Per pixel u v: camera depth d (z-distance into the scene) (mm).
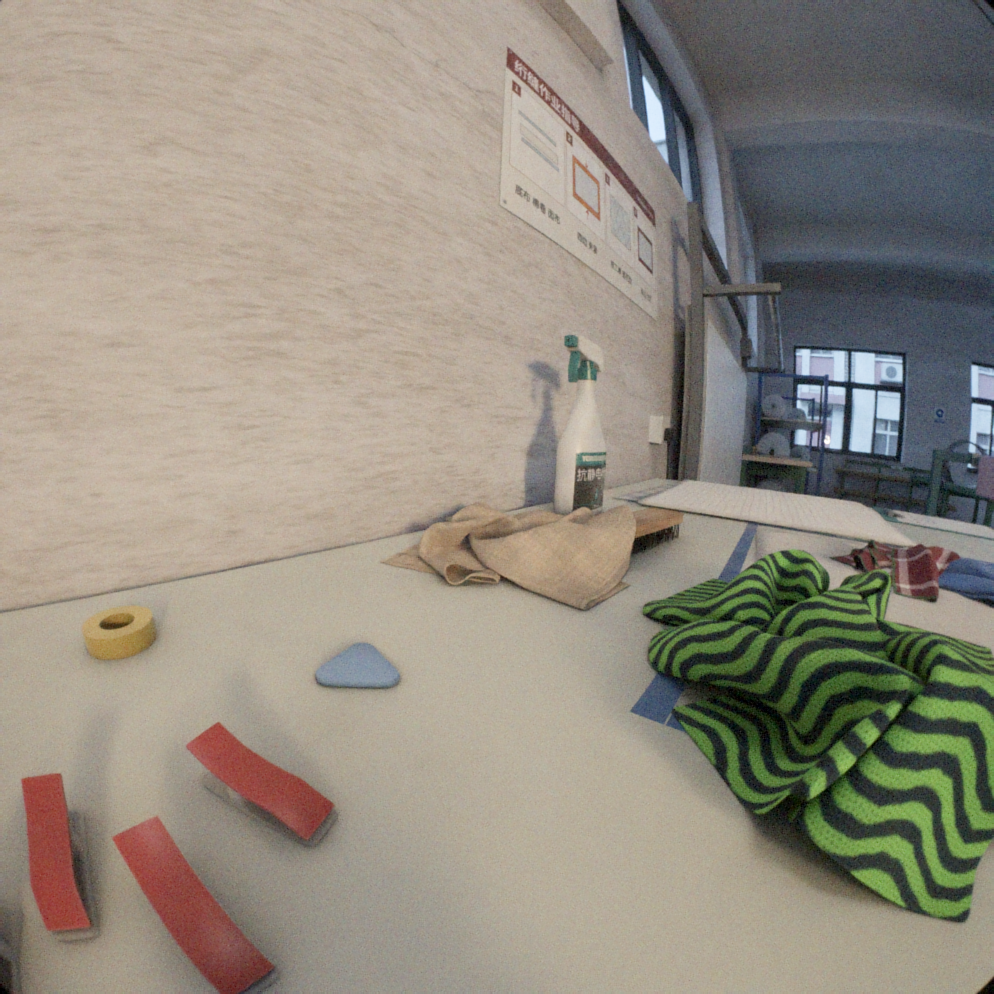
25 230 148
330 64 302
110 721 119
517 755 146
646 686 193
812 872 72
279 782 106
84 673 143
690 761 136
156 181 224
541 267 669
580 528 389
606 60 707
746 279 4241
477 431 602
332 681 182
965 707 66
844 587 200
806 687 120
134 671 159
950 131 1014
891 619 230
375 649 215
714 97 2145
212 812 96
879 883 52
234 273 307
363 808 113
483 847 102
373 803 116
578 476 572
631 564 392
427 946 66
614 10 815
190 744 104
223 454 333
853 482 5083
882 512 712
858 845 63
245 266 313
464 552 406
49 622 174
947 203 2066
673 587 331
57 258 180
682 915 71
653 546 457
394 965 59
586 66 710
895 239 3013
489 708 177
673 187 1270
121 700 135
